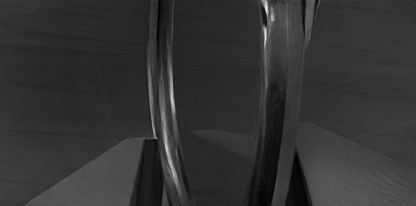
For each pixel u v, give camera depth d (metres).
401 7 0.155
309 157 0.124
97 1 0.144
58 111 0.152
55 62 0.147
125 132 0.157
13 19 0.142
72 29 0.145
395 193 0.109
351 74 0.160
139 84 0.153
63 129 0.154
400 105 0.165
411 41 0.159
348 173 0.117
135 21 0.147
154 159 0.133
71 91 0.151
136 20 0.147
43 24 0.144
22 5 0.141
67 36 0.146
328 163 0.121
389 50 0.159
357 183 0.113
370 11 0.154
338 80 0.160
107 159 0.132
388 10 0.155
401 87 0.163
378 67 0.160
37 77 0.148
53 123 0.153
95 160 0.132
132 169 0.127
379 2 0.154
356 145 0.127
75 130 0.155
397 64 0.161
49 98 0.150
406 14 0.156
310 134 0.134
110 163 0.130
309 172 0.119
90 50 0.148
